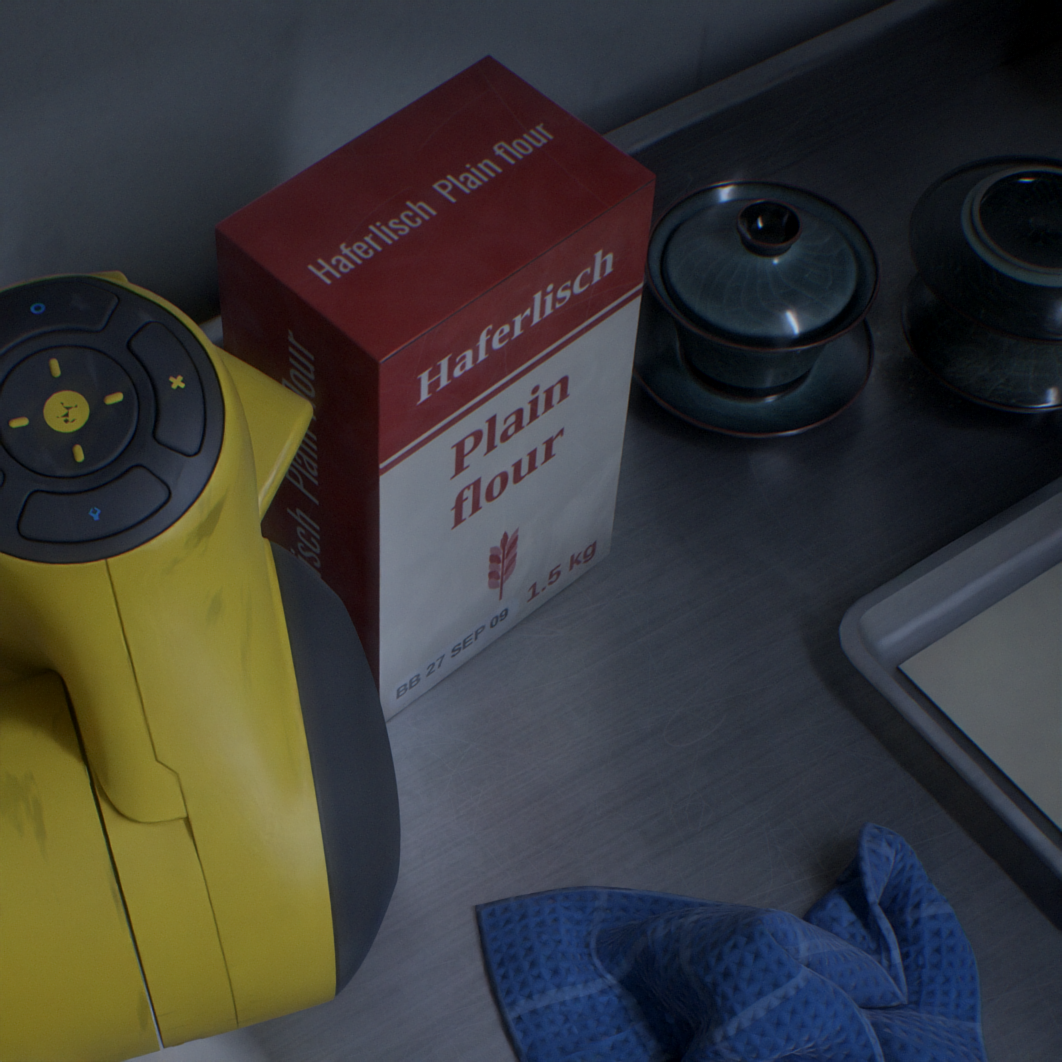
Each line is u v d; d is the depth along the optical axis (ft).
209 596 1.787
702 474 3.437
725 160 3.634
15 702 1.888
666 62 3.654
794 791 3.173
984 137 3.774
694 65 3.697
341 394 2.743
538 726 3.227
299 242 2.721
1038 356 3.352
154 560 1.748
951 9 3.662
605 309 2.895
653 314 3.533
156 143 3.190
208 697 1.804
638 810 3.161
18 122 3.027
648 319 3.526
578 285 2.813
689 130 3.528
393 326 2.657
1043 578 3.325
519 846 3.135
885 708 3.237
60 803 1.825
